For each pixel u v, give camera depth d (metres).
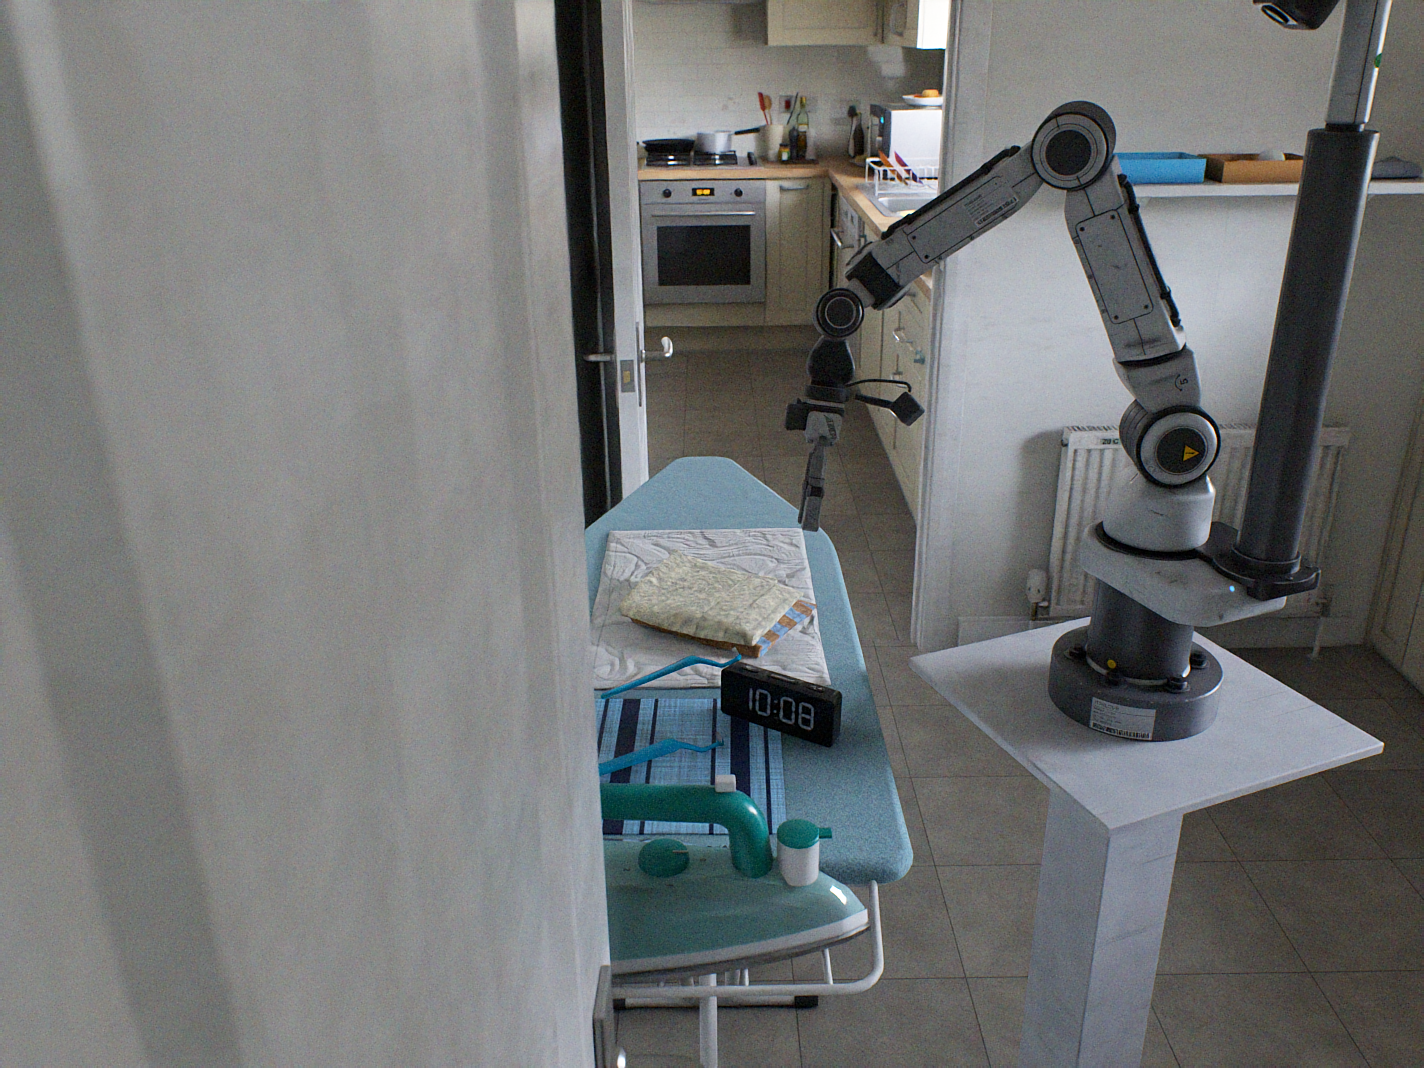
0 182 0.147
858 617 3.400
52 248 0.153
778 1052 1.970
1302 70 2.652
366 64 0.283
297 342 0.229
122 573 0.170
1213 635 3.194
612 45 1.923
